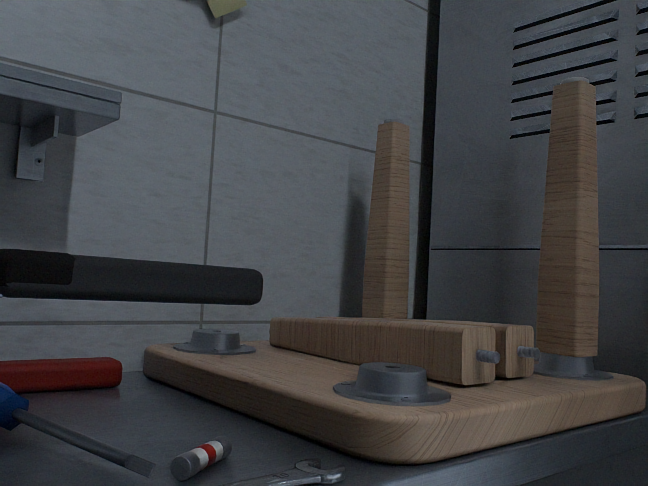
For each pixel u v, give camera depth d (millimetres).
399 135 628
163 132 539
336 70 674
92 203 498
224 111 580
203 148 565
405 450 288
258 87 606
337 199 673
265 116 611
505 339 417
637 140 554
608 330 560
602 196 575
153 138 533
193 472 252
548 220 479
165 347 492
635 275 546
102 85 504
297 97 638
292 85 634
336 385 351
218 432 331
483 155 683
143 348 525
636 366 539
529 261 628
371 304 620
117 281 272
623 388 429
